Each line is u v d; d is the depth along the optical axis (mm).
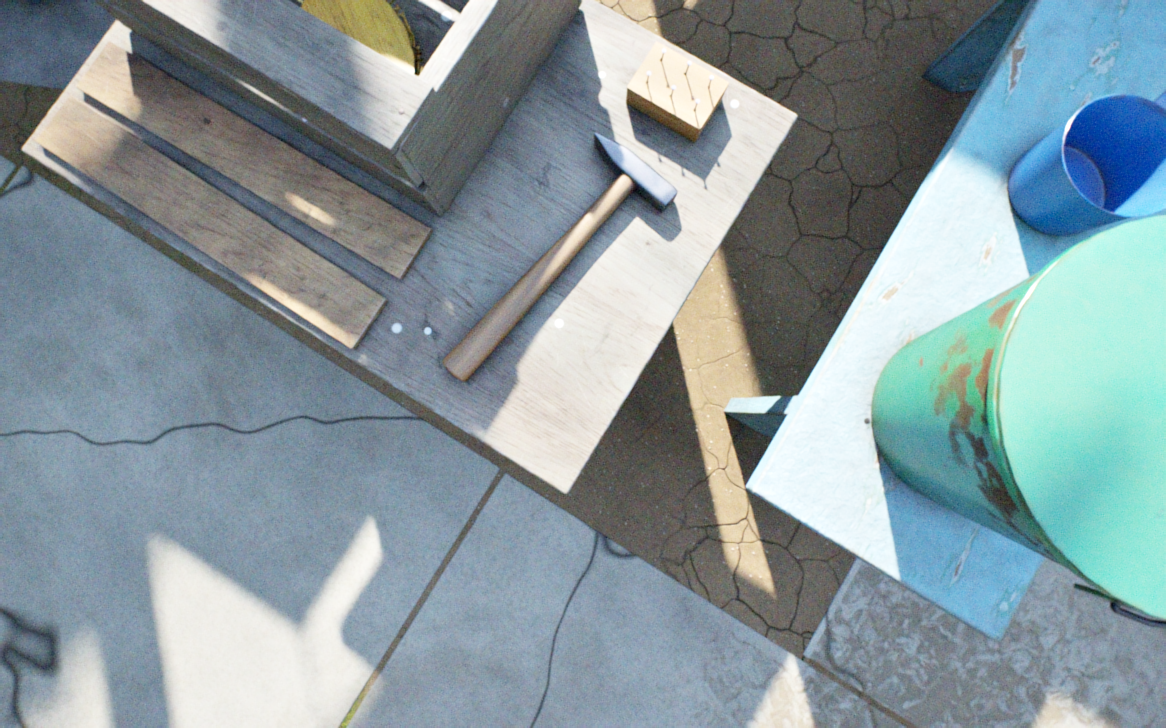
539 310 603
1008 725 1023
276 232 606
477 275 608
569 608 1052
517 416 592
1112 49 676
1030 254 653
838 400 640
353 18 590
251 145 616
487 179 618
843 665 1036
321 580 1063
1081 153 660
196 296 1120
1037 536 383
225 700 1044
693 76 595
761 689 1034
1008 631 1039
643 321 601
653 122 622
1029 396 377
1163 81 672
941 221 658
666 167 617
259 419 1094
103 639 1057
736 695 1034
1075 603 1042
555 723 1033
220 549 1071
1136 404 366
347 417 1092
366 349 601
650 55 598
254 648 1052
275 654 1051
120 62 627
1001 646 1036
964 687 1030
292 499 1078
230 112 620
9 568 1072
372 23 589
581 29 634
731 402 1070
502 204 615
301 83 463
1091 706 1025
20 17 1180
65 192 1146
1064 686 1029
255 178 612
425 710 1038
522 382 596
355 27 588
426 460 1082
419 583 1060
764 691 1034
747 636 1043
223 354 1108
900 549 623
